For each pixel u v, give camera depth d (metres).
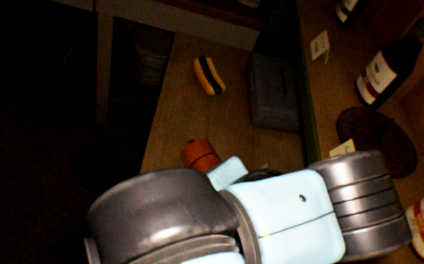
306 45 0.741
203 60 1.006
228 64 1.100
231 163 0.264
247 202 0.138
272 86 0.957
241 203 0.138
